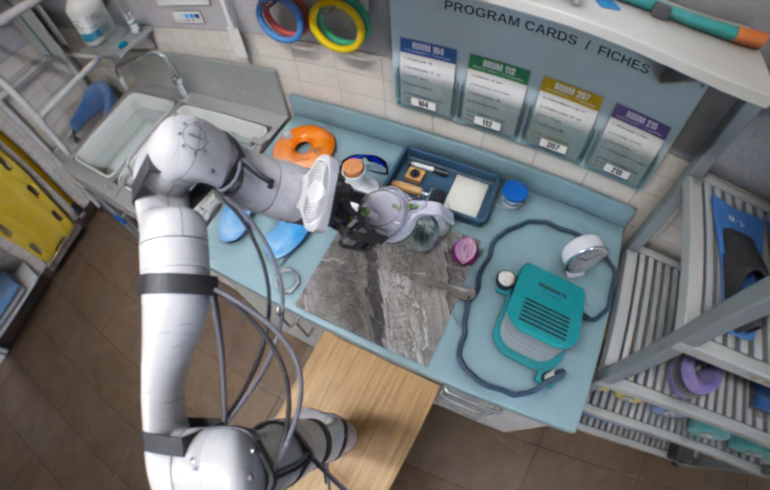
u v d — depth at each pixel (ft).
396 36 2.931
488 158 3.625
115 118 5.211
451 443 5.205
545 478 4.776
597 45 2.162
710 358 1.760
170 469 0.872
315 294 3.332
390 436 3.060
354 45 2.938
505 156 3.565
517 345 2.863
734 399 2.571
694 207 2.222
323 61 3.585
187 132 1.089
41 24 4.046
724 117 1.919
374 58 3.287
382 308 3.229
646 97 2.253
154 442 0.897
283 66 3.885
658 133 2.408
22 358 6.121
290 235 3.481
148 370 0.972
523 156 3.449
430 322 3.140
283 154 3.990
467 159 3.779
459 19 2.545
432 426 5.354
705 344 1.763
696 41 1.435
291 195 1.477
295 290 3.371
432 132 3.773
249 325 6.320
